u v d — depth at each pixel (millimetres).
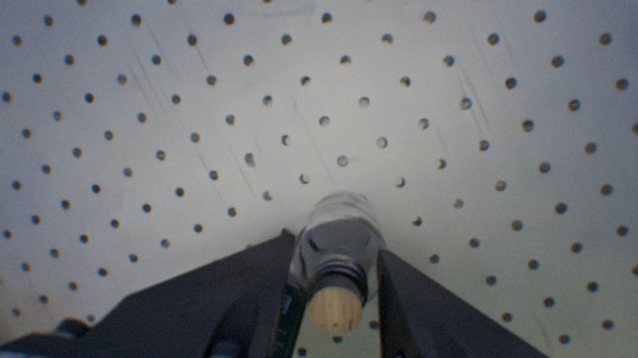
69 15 185
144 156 192
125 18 182
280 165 185
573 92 165
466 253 182
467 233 180
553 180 172
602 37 165
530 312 183
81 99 191
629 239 173
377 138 178
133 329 56
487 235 180
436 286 91
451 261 183
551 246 177
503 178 175
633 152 167
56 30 187
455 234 181
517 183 174
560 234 176
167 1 179
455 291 186
